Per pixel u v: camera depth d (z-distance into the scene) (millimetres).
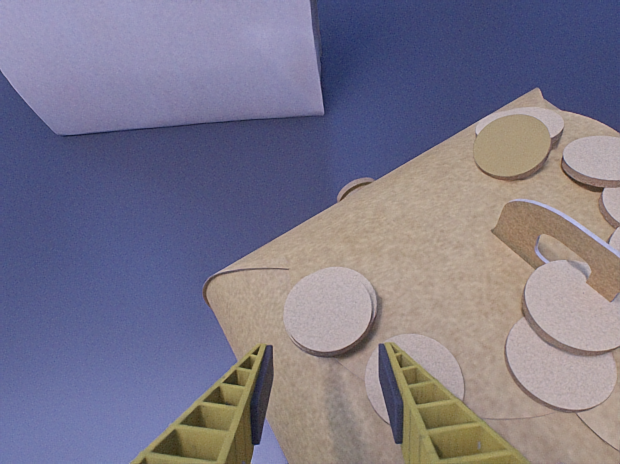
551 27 478
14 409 307
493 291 184
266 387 118
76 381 314
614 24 469
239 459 89
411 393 103
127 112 433
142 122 447
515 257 193
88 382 312
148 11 349
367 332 176
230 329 247
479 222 208
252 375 111
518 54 459
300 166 405
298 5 345
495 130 229
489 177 225
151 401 300
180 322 330
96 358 322
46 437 294
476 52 468
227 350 314
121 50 374
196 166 420
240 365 118
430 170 244
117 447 286
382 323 185
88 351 325
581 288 162
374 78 463
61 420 299
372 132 419
